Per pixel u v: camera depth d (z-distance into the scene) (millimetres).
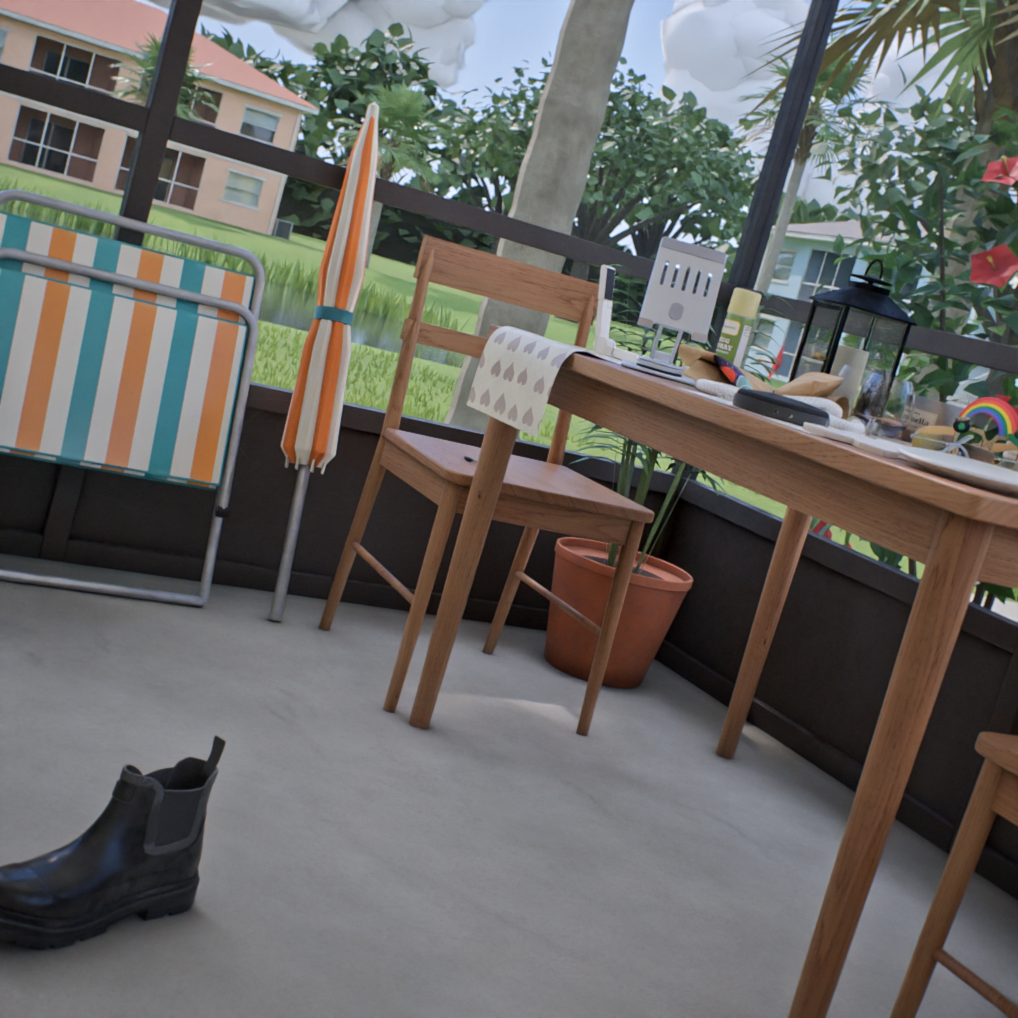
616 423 2204
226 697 2461
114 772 2027
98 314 2832
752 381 2415
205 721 2321
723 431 1969
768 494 1862
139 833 1618
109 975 1514
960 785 2734
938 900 1658
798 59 3557
